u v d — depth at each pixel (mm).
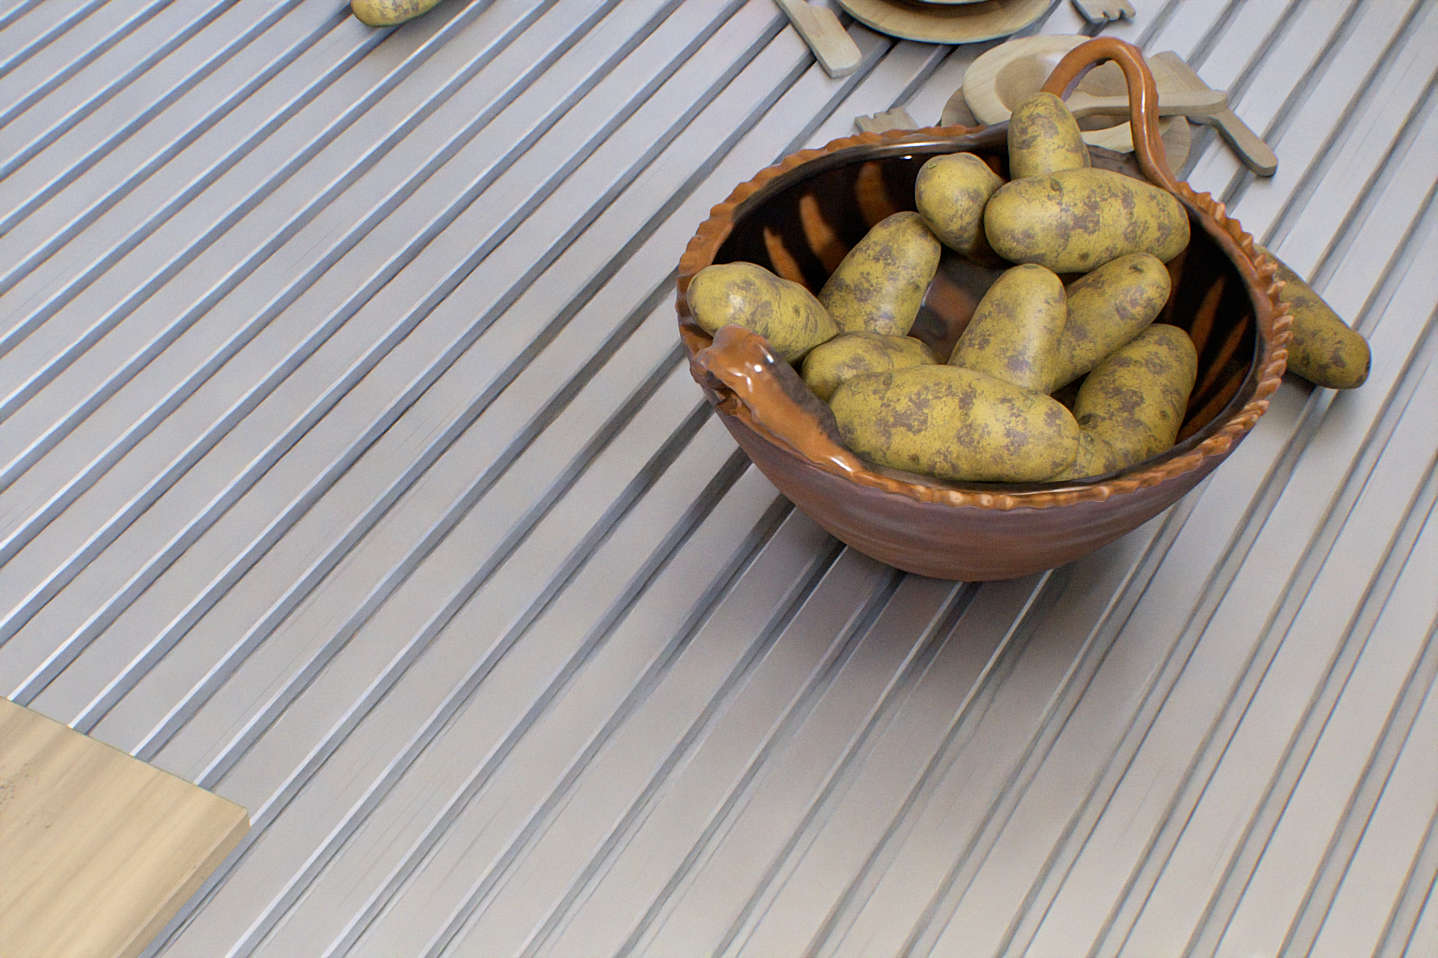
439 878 982
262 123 1362
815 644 1080
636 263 1277
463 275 1281
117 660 1065
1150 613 1099
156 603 1091
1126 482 996
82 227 1301
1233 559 1143
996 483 1028
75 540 1119
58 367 1216
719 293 1036
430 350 1222
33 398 1189
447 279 1267
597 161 1343
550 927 976
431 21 1442
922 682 1065
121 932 942
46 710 1043
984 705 1072
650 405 1195
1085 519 1006
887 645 1081
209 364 1216
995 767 1031
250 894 975
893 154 1175
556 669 1066
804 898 979
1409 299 1268
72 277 1259
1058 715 1069
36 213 1297
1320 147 1367
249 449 1166
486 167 1337
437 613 1091
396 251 1280
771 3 1464
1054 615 1097
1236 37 1447
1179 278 1146
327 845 996
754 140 1361
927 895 981
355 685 1057
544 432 1179
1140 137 1150
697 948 960
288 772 1021
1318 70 1445
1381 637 1091
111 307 1242
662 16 1464
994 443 989
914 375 1003
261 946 971
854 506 1017
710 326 1043
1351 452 1181
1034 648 1081
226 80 1392
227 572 1108
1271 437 1187
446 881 981
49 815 984
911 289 1116
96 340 1236
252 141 1357
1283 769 1049
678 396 1201
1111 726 1049
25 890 956
